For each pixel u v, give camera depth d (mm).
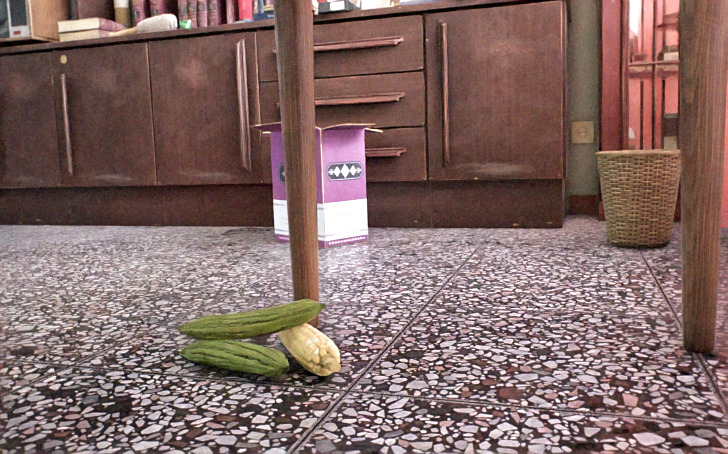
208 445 617
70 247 1999
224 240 2034
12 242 2167
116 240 2125
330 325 1018
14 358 907
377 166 2151
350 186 1863
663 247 1616
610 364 797
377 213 2214
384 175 2147
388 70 2113
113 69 2447
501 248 1691
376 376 785
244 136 2282
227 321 844
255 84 2268
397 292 1230
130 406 719
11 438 648
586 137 2362
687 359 804
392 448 597
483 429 630
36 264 1702
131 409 711
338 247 1809
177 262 1656
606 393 707
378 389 743
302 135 962
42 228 2564
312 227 985
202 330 842
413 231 2085
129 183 2480
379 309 1107
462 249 1698
